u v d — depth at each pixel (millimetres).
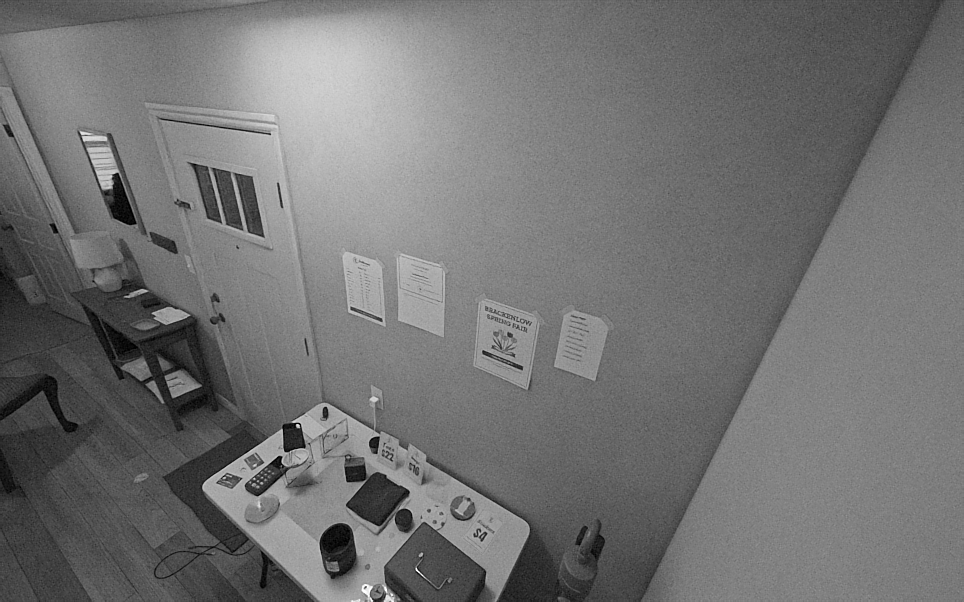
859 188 620
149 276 2754
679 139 774
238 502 1455
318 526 1390
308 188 1450
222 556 1950
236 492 1492
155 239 2399
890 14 577
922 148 469
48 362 3224
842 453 425
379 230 1330
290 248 1666
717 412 938
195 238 2130
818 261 695
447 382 1436
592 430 1160
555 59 841
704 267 836
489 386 1325
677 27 712
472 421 1442
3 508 2100
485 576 1214
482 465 1508
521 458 1373
